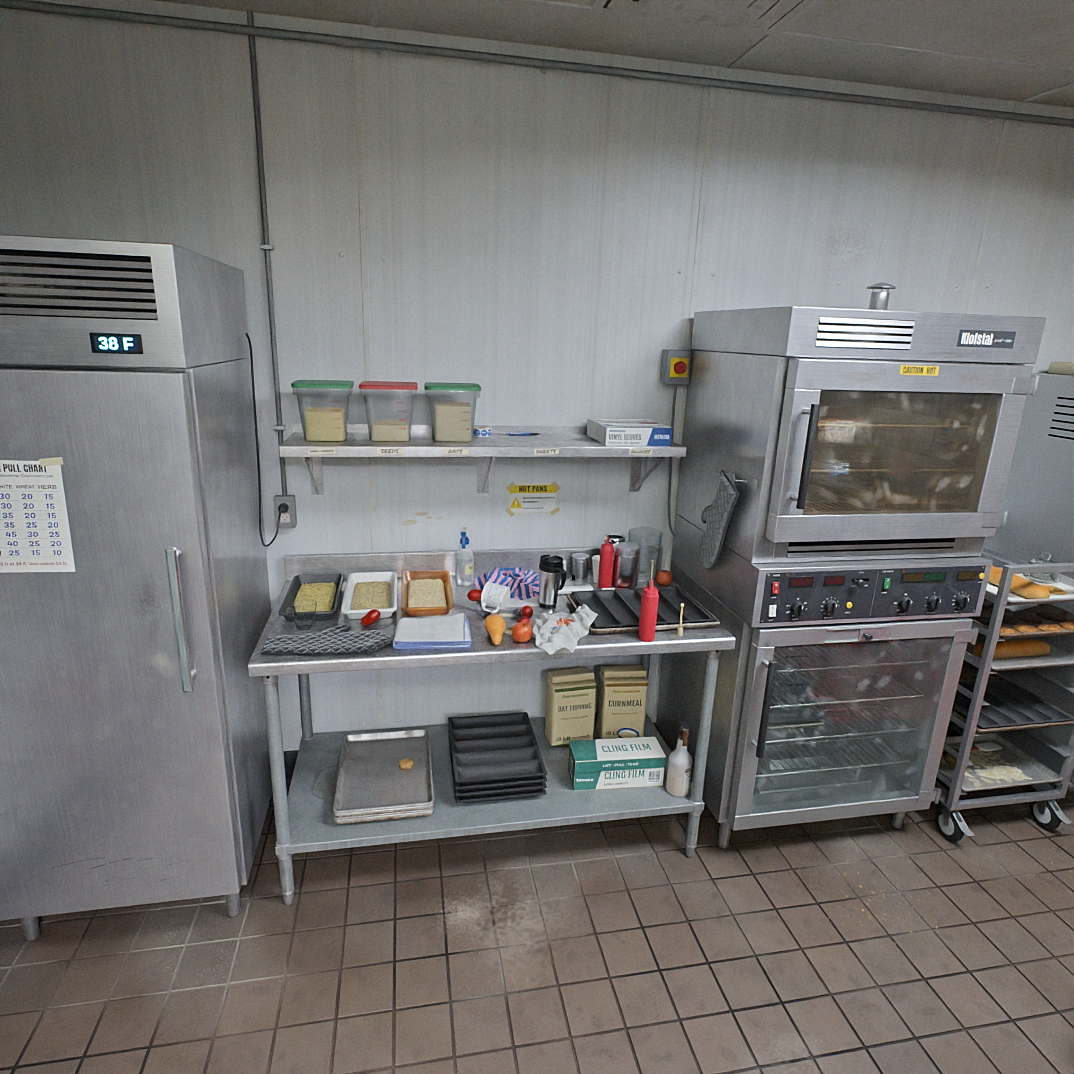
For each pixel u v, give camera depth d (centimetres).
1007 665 249.5
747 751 233.9
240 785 207.6
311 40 211.8
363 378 246.8
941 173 265.4
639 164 243.9
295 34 210.1
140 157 215.6
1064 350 298.0
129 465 167.0
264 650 200.9
